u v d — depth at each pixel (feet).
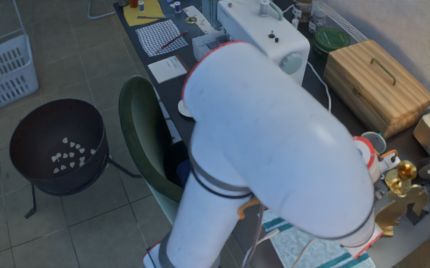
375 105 3.316
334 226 1.055
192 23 4.702
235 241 5.235
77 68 7.725
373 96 3.306
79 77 7.532
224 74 1.221
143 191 5.776
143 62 4.228
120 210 5.550
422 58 4.184
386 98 3.287
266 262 2.719
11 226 5.286
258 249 2.790
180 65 4.150
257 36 2.996
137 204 5.624
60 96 7.172
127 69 7.663
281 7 5.002
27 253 5.006
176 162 4.184
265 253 2.767
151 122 3.901
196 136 1.361
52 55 8.062
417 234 2.806
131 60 7.855
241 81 1.187
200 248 1.734
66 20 9.015
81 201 5.637
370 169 2.176
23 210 5.489
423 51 4.123
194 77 1.289
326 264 2.677
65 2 9.655
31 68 6.751
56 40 8.445
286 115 1.084
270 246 2.804
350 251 2.119
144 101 3.674
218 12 3.460
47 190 4.849
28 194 5.689
